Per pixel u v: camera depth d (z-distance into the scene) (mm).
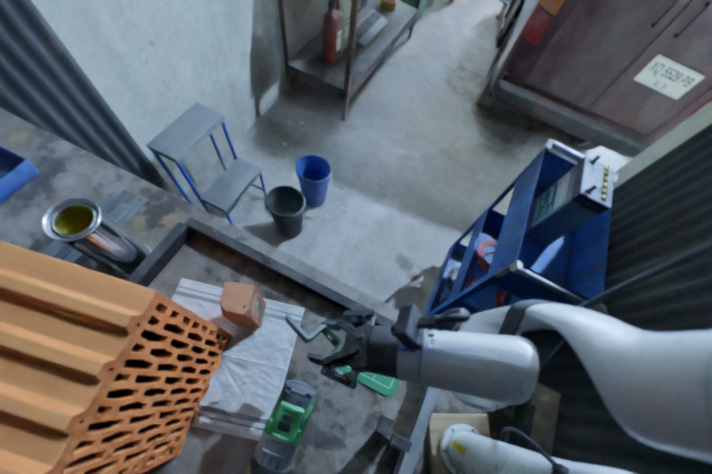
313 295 545
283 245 1460
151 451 338
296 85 1906
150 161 1200
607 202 683
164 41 1014
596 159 716
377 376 506
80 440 223
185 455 425
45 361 221
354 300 554
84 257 496
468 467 397
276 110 1794
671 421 112
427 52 2290
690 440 108
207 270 531
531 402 504
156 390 331
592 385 689
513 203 874
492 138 2018
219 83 1339
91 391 223
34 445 206
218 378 468
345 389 493
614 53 1232
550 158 855
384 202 1658
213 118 1114
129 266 481
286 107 1817
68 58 783
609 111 1435
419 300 1465
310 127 1784
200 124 1093
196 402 429
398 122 1925
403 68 2158
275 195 1332
